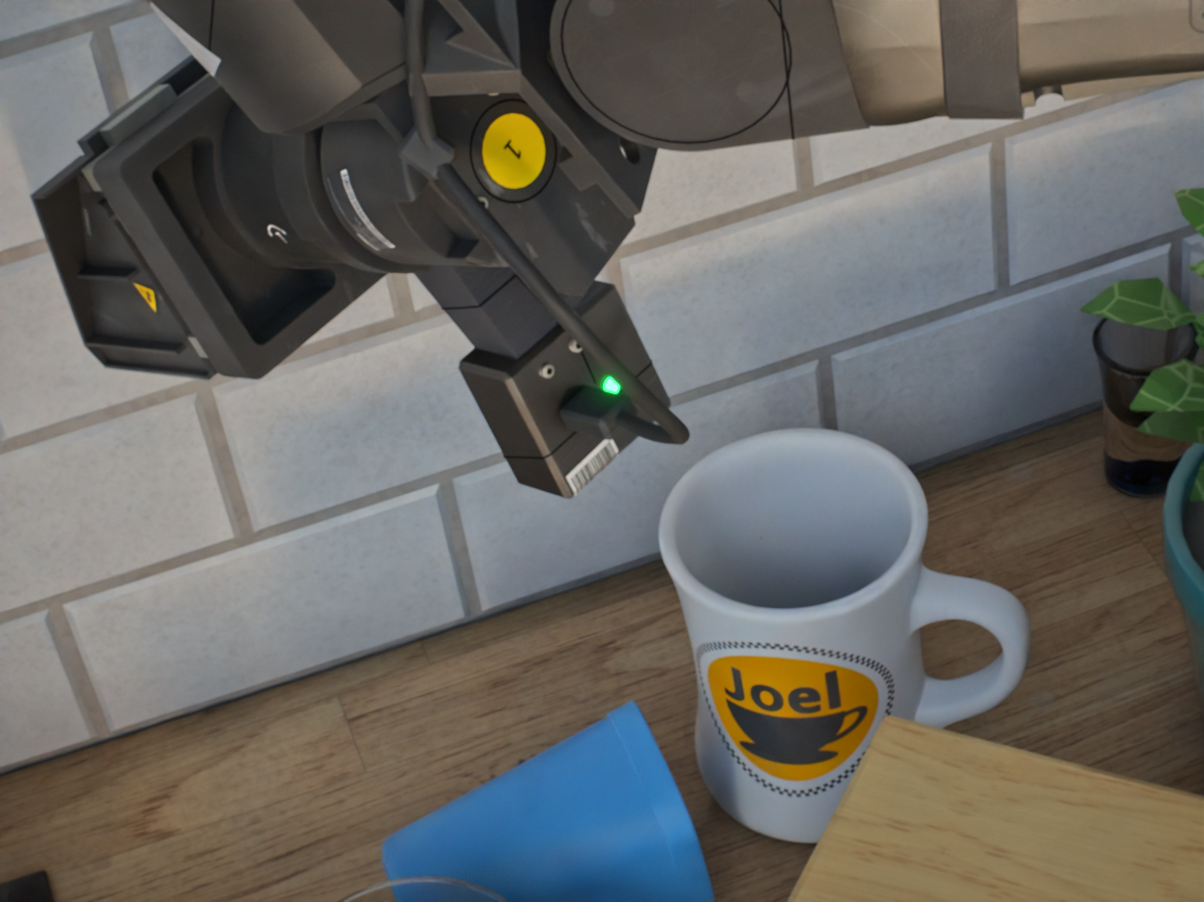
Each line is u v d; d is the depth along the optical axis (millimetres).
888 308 993
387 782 955
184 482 922
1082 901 701
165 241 700
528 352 679
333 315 731
